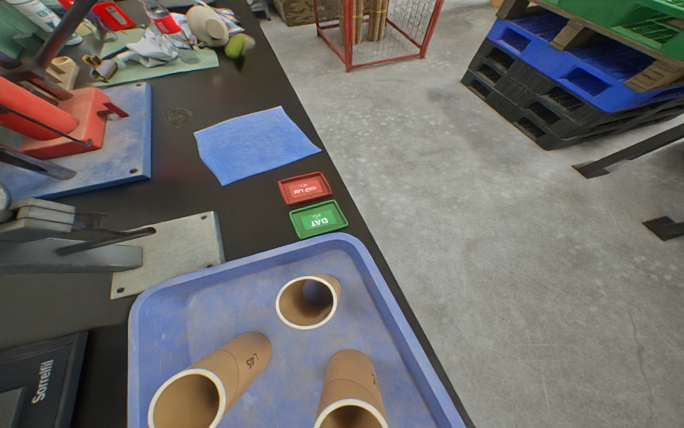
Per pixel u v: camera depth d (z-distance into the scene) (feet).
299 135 1.361
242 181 1.202
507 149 4.488
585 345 2.830
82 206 1.153
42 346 0.714
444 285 3.238
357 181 4.206
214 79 1.691
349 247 0.880
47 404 0.680
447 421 0.583
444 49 6.438
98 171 1.195
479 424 2.496
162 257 0.952
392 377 0.759
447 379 0.758
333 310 0.583
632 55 3.445
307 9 7.057
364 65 5.948
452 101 5.278
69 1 1.706
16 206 0.455
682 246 3.416
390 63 6.161
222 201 1.143
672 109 4.329
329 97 5.493
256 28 2.088
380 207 3.913
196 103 1.552
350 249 0.900
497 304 3.094
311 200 1.114
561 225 3.645
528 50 3.953
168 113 1.507
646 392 2.589
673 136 2.951
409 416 0.709
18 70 1.133
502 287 3.201
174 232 1.009
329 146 4.675
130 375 0.638
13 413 0.563
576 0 3.154
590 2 3.040
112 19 2.048
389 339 0.814
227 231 1.058
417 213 3.832
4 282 0.968
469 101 5.260
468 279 3.270
